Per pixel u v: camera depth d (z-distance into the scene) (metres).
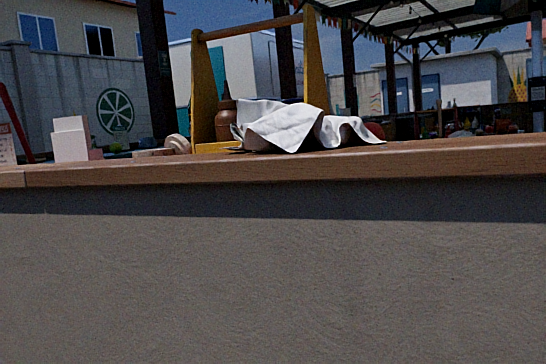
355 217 0.589
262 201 0.650
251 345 0.701
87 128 1.146
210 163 0.657
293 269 0.645
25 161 2.302
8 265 0.970
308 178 0.589
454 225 0.533
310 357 0.655
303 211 0.622
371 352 0.609
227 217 0.683
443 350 0.563
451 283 0.546
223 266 0.702
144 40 3.435
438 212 0.539
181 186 0.715
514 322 0.520
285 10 5.140
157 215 0.748
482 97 14.524
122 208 0.783
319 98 0.885
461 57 14.620
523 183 0.493
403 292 0.575
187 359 0.769
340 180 0.570
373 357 0.609
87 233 0.836
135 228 0.777
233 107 0.953
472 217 0.523
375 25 9.130
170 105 3.517
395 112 8.990
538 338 0.511
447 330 0.557
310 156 0.583
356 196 0.584
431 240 0.549
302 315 0.650
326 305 0.629
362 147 0.621
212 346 0.739
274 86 8.961
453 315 0.551
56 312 0.918
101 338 0.866
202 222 0.707
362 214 0.584
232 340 0.717
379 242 0.579
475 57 14.434
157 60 3.409
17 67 8.106
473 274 0.532
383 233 0.575
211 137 1.001
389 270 0.579
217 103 1.024
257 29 0.906
